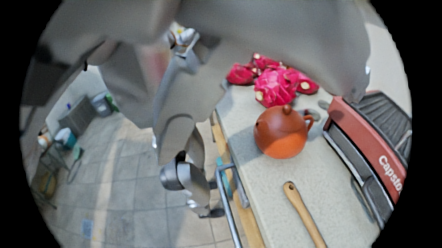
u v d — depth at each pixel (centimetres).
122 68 18.8
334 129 16.7
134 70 19.7
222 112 30.8
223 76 5.2
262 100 27.8
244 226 58.7
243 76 36.0
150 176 112.3
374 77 21.9
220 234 72.1
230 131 25.9
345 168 15.4
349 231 8.0
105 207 84.2
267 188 16.5
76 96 197.7
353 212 9.7
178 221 80.8
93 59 11.3
